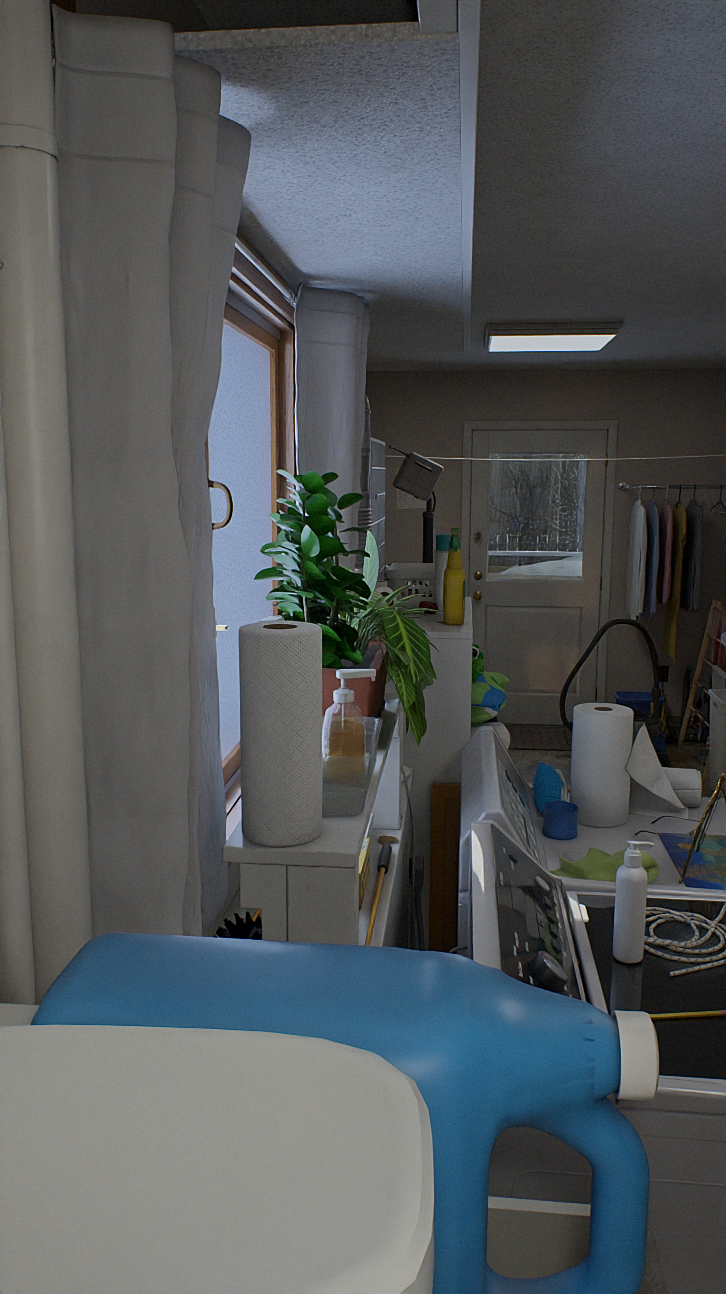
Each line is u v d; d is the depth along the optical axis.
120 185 0.891
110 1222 0.301
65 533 0.785
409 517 6.827
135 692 0.969
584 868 2.051
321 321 2.150
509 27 1.529
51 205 0.744
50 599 0.781
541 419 6.621
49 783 0.805
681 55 1.630
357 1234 0.296
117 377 0.920
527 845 2.052
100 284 0.906
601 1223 0.485
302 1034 0.447
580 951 1.691
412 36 0.951
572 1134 0.473
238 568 2.023
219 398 1.838
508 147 2.092
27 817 0.814
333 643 1.646
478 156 2.152
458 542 2.826
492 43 1.586
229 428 1.920
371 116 1.155
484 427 6.658
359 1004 0.462
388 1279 0.279
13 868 0.737
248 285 1.820
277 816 1.256
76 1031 0.400
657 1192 1.319
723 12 1.477
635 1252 0.483
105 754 0.975
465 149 1.272
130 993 0.471
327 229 1.691
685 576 6.529
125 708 0.968
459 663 2.721
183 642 0.972
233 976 0.486
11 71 0.713
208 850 1.412
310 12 1.482
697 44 1.588
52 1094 0.363
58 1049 0.391
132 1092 0.364
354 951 0.513
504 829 1.987
